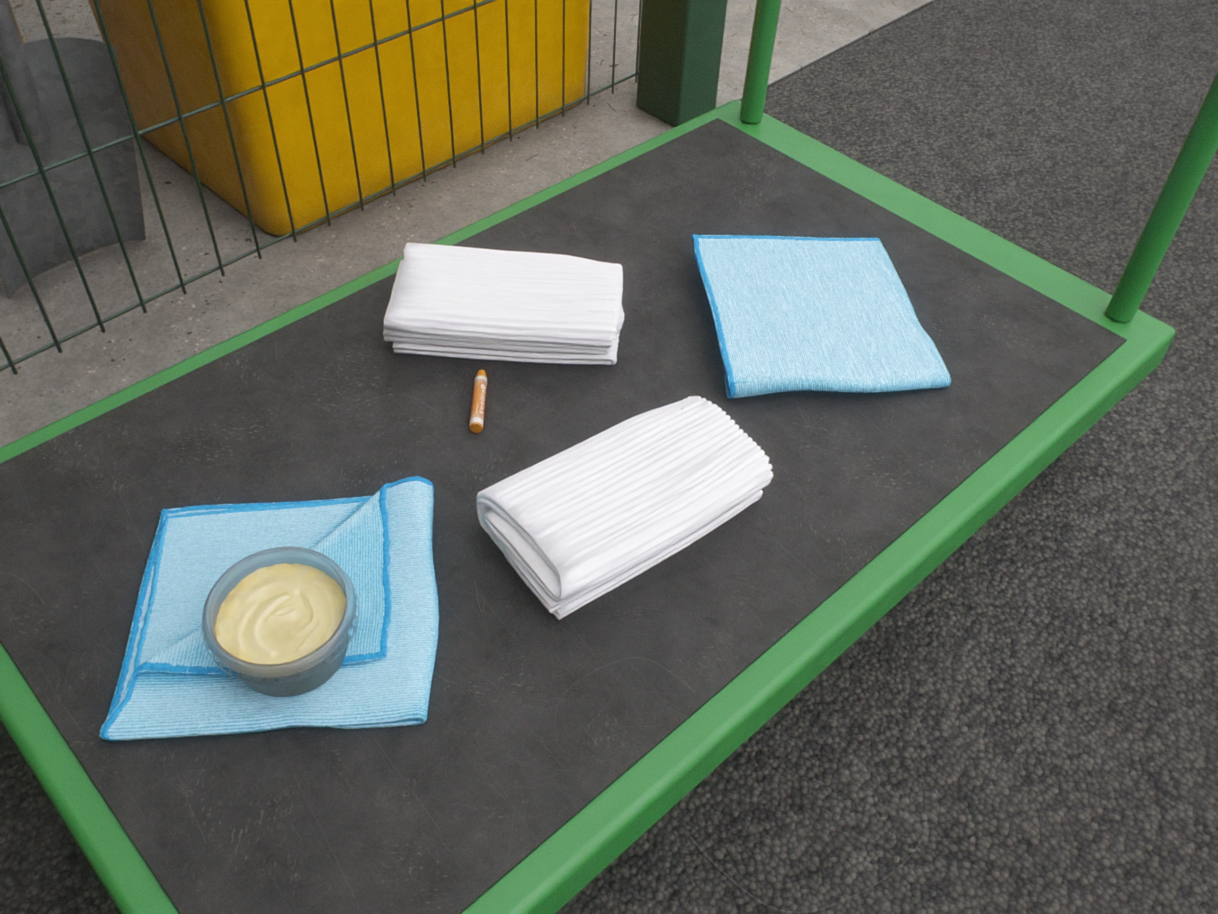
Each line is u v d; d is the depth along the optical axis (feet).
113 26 4.694
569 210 3.770
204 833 2.209
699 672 2.513
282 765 2.318
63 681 2.437
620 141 5.332
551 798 2.288
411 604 2.563
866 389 3.125
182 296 4.400
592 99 5.603
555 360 3.209
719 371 3.226
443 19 4.335
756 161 4.030
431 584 2.607
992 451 3.038
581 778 2.322
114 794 2.259
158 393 3.079
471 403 3.096
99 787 2.269
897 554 2.786
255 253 4.612
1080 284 3.600
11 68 3.744
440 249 3.283
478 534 2.769
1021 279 3.607
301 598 2.396
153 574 2.618
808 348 3.193
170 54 4.410
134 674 2.388
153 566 2.645
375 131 4.680
